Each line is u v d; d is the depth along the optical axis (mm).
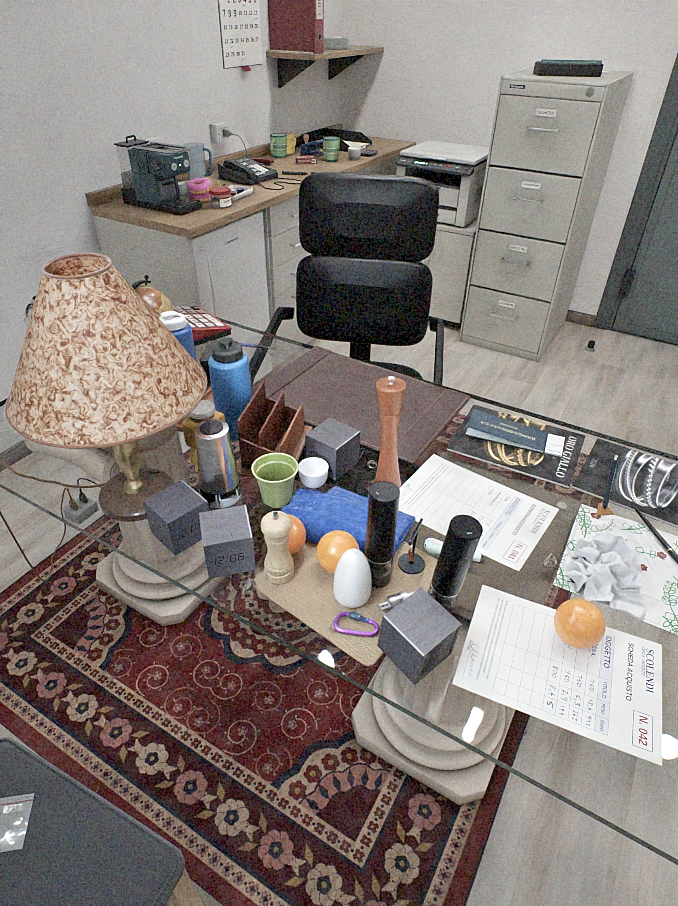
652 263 3258
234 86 2884
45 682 1696
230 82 2853
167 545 1102
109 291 911
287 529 970
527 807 1456
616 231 3270
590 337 3496
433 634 869
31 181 2170
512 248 2986
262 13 2886
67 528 2192
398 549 1112
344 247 1997
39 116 2118
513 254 3002
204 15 2594
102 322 905
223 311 2550
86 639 1811
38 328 910
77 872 930
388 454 1194
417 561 1083
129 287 958
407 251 1973
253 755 1541
